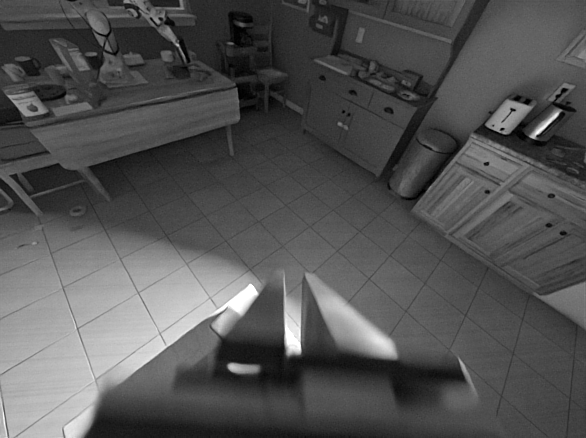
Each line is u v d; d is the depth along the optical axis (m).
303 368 0.054
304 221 1.980
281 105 3.414
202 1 2.288
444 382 0.056
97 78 1.531
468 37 1.672
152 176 2.102
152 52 2.271
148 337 1.276
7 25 1.610
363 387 0.052
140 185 2.011
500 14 1.517
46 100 1.351
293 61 2.954
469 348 1.456
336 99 2.290
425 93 1.931
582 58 1.196
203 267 1.587
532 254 1.559
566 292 1.533
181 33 2.335
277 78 2.942
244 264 1.640
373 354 0.058
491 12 1.541
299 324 1.421
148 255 1.593
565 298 1.554
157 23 1.394
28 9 1.672
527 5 1.421
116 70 1.565
